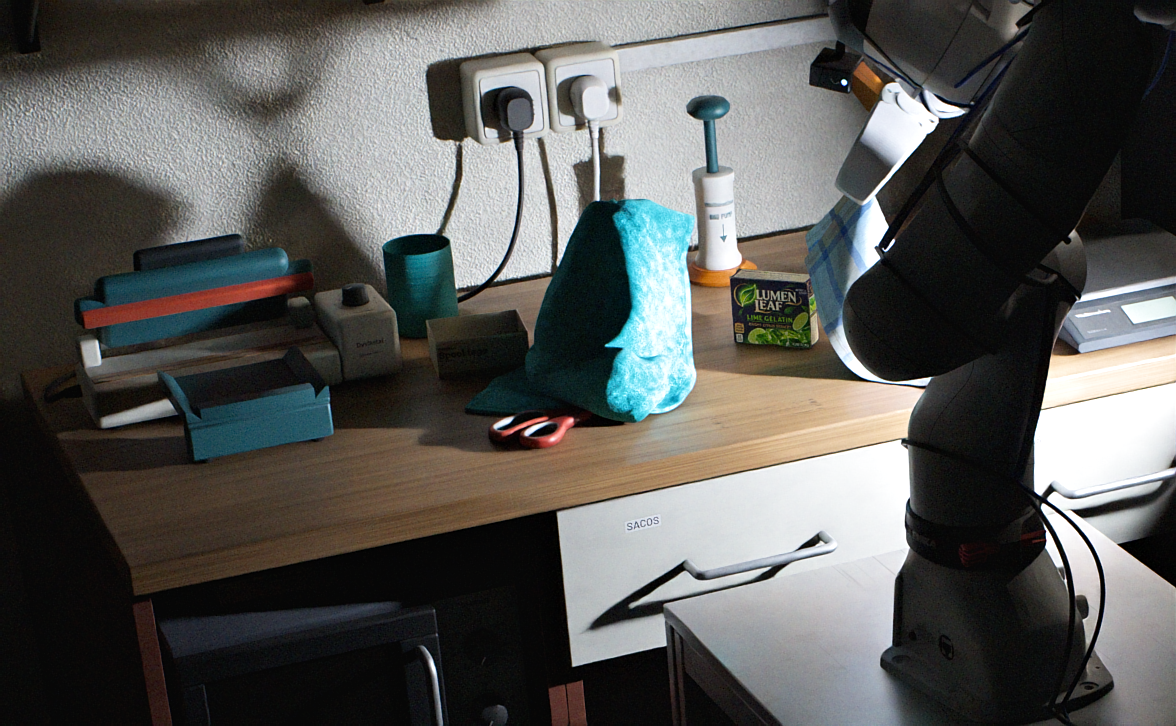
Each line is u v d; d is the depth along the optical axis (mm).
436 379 3075
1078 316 3074
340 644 2844
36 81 3071
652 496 2879
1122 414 3059
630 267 2968
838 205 3011
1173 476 3071
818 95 3430
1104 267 3156
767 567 2964
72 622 3229
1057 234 2447
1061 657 2600
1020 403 2578
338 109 3211
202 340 3207
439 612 2894
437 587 2895
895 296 2458
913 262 2464
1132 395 3055
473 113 3230
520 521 2896
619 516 2874
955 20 2719
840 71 2899
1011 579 2605
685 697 2826
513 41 3258
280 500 2811
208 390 2945
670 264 3010
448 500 2795
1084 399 3028
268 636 2832
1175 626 2731
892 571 2862
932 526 2612
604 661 3623
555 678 2942
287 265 3032
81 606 3114
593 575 2889
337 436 2948
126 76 3106
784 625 2767
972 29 2722
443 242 3194
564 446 2900
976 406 2580
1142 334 3069
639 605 2923
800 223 3488
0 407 3195
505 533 2961
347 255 3282
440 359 3065
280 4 3139
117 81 3104
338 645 2843
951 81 2738
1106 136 2377
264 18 3139
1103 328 3064
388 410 3004
